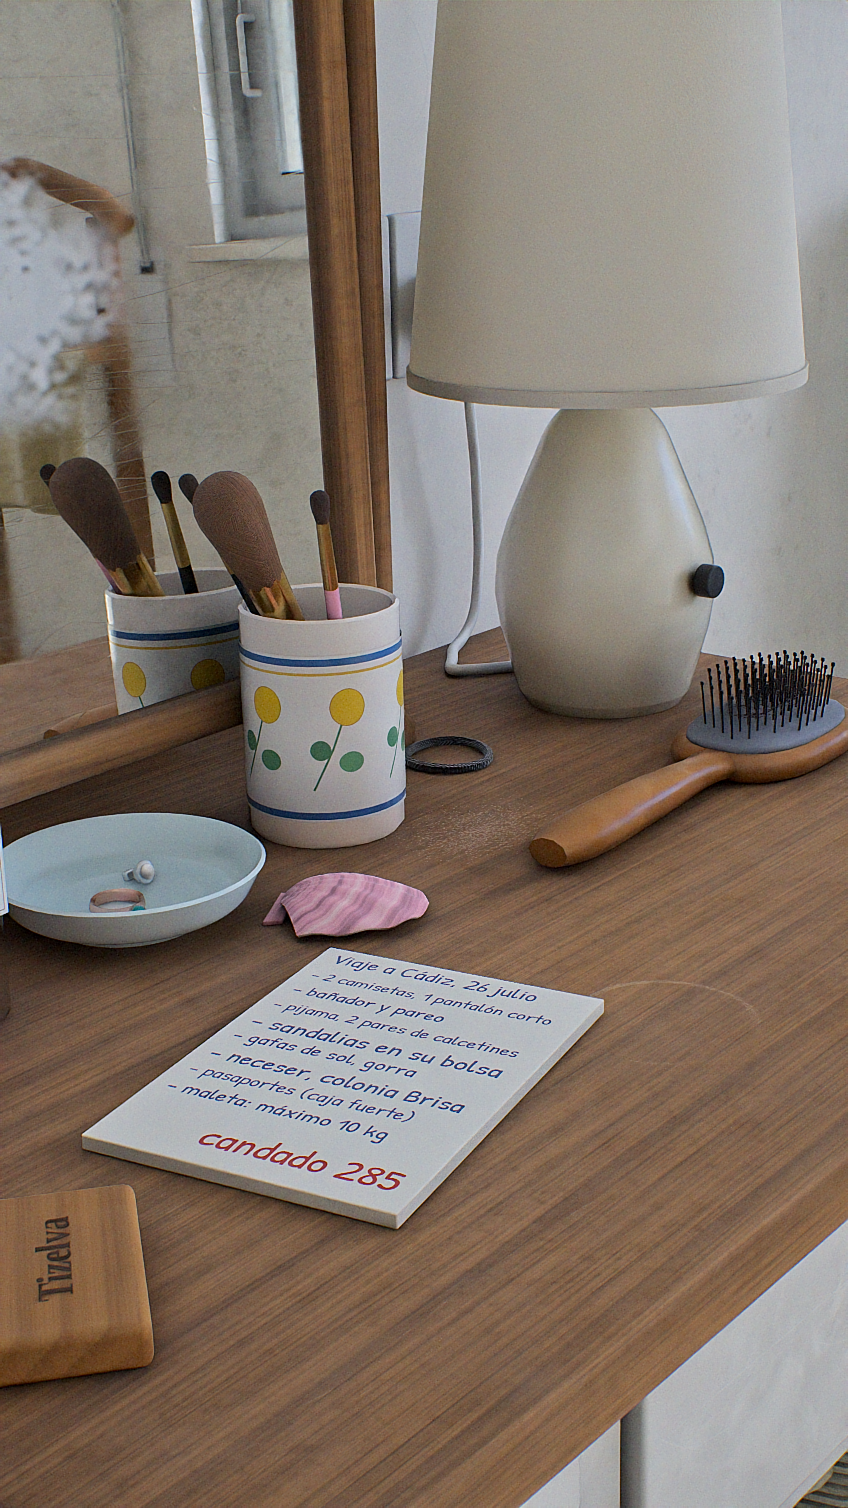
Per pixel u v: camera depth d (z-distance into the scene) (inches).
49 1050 25.84
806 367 37.03
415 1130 23.25
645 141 33.75
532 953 28.39
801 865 31.32
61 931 28.13
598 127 33.71
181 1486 17.74
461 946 28.67
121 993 27.42
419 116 41.14
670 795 33.11
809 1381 25.12
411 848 32.37
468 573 45.21
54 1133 23.78
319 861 31.92
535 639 38.30
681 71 33.65
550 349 34.68
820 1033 25.83
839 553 58.67
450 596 44.86
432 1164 22.52
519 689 39.83
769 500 54.98
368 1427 18.46
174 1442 18.32
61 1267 20.12
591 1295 20.39
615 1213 21.85
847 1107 23.97
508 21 33.92
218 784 35.54
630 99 33.59
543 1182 22.49
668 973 27.66
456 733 38.03
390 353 41.33
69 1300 19.59
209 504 29.97
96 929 27.94
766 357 35.57
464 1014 26.11
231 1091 24.25
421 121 41.22
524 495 38.44
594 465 37.42
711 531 52.94
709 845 32.22
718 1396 23.21
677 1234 21.42
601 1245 21.25
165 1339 19.83
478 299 35.23
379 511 35.97
